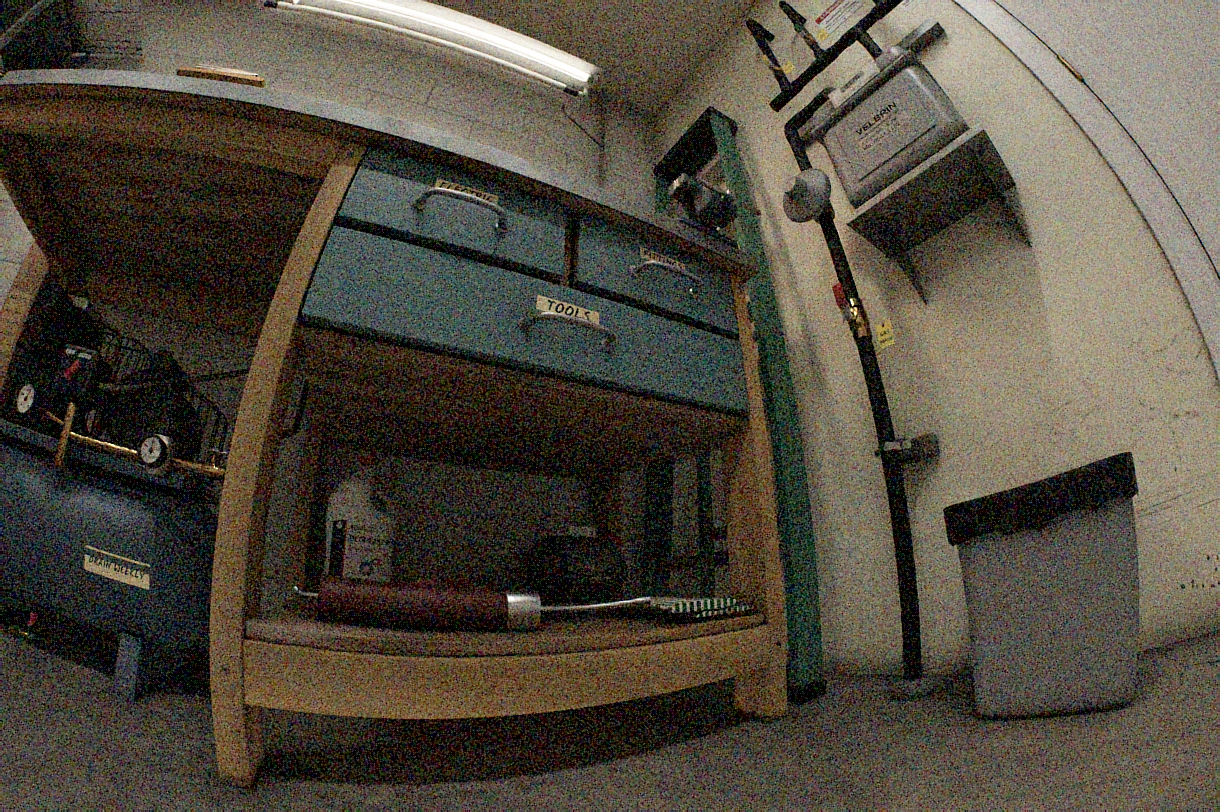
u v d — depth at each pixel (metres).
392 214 0.554
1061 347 0.562
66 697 0.177
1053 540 0.373
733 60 1.605
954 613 0.643
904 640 0.612
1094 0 0.384
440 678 0.397
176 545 0.418
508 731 0.582
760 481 0.740
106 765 0.133
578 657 0.482
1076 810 0.130
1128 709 0.212
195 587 0.428
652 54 1.825
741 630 0.615
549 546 0.872
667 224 0.801
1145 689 0.222
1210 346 0.298
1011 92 0.632
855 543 0.877
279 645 0.325
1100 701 0.251
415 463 1.035
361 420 0.741
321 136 0.530
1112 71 0.406
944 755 0.330
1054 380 0.569
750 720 0.608
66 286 0.540
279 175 0.584
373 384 0.597
